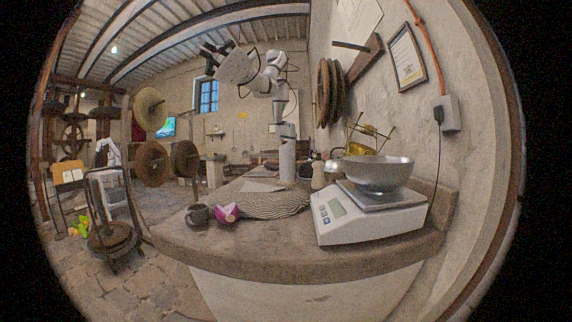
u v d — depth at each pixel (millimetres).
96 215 1134
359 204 291
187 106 4084
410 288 253
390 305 264
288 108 3505
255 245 306
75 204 1102
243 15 2245
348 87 1009
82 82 1584
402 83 408
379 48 469
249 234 352
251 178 1015
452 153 219
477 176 124
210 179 3527
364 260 230
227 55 314
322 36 1614
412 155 414
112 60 2220
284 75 3643
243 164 3936
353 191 371
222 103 3922
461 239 134
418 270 245
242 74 389
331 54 1380
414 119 387
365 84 756
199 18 2165
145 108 1292
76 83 1324
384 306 268
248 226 393
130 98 4519
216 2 1947
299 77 3598
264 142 3852
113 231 796
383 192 324
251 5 1991
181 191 3196
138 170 1195
